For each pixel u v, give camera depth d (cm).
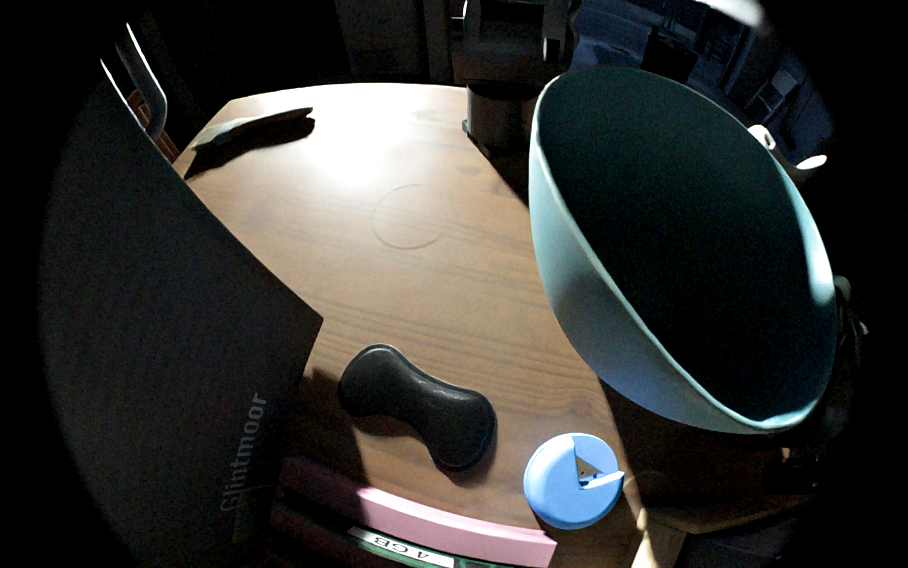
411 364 17.8
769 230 11.3
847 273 94.8
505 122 21.4
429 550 11.5
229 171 26.9
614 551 12.1
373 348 18.2
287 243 21.9
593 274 6.7
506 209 22.3
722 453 13.7
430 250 21.1
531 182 9.5
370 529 12.1
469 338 18.4
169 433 7.0
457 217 22.1
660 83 11.8
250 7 175.8
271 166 26.2
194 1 78.1
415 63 151.9
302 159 26.2
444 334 18.6
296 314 15.1
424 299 19.6
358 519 12.2
